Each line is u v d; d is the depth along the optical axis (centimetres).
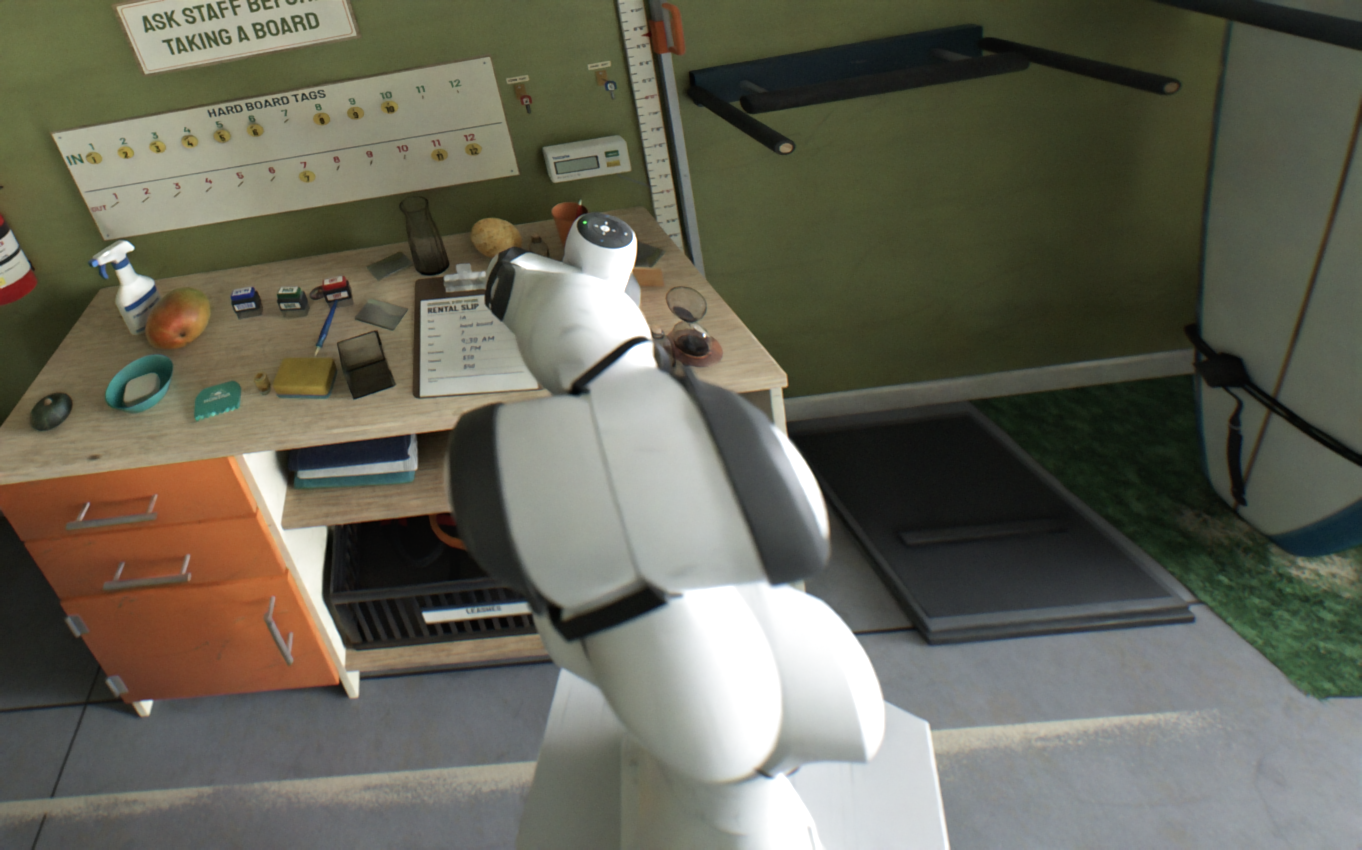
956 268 144.3
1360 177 96.9
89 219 146.6
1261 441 114.9
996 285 145.4
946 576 117.4
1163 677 102.3
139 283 131.2
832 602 120.5
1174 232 139.8
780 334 151.5
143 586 109.6
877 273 145.3
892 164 136.4
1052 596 111.6
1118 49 127.0
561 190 140.7
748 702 30.3
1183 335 148.3
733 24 127.6
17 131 139.8
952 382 153.0
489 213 143.1
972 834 90.8
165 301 125.1
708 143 136.1
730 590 37.2
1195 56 127.0
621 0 125.4
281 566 107.2
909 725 60.2
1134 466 132.9
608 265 72.0
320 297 130.7
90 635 113.9
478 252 135.7
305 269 142.6
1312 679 98.7
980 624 110.2
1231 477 120.2
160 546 106.2
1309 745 92.7
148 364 118.2
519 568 33.7
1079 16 125.1
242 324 127.4
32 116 138.6
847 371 154.4
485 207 142.6
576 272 73.8
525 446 36.6
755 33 128.0
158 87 135.5
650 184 138.3
